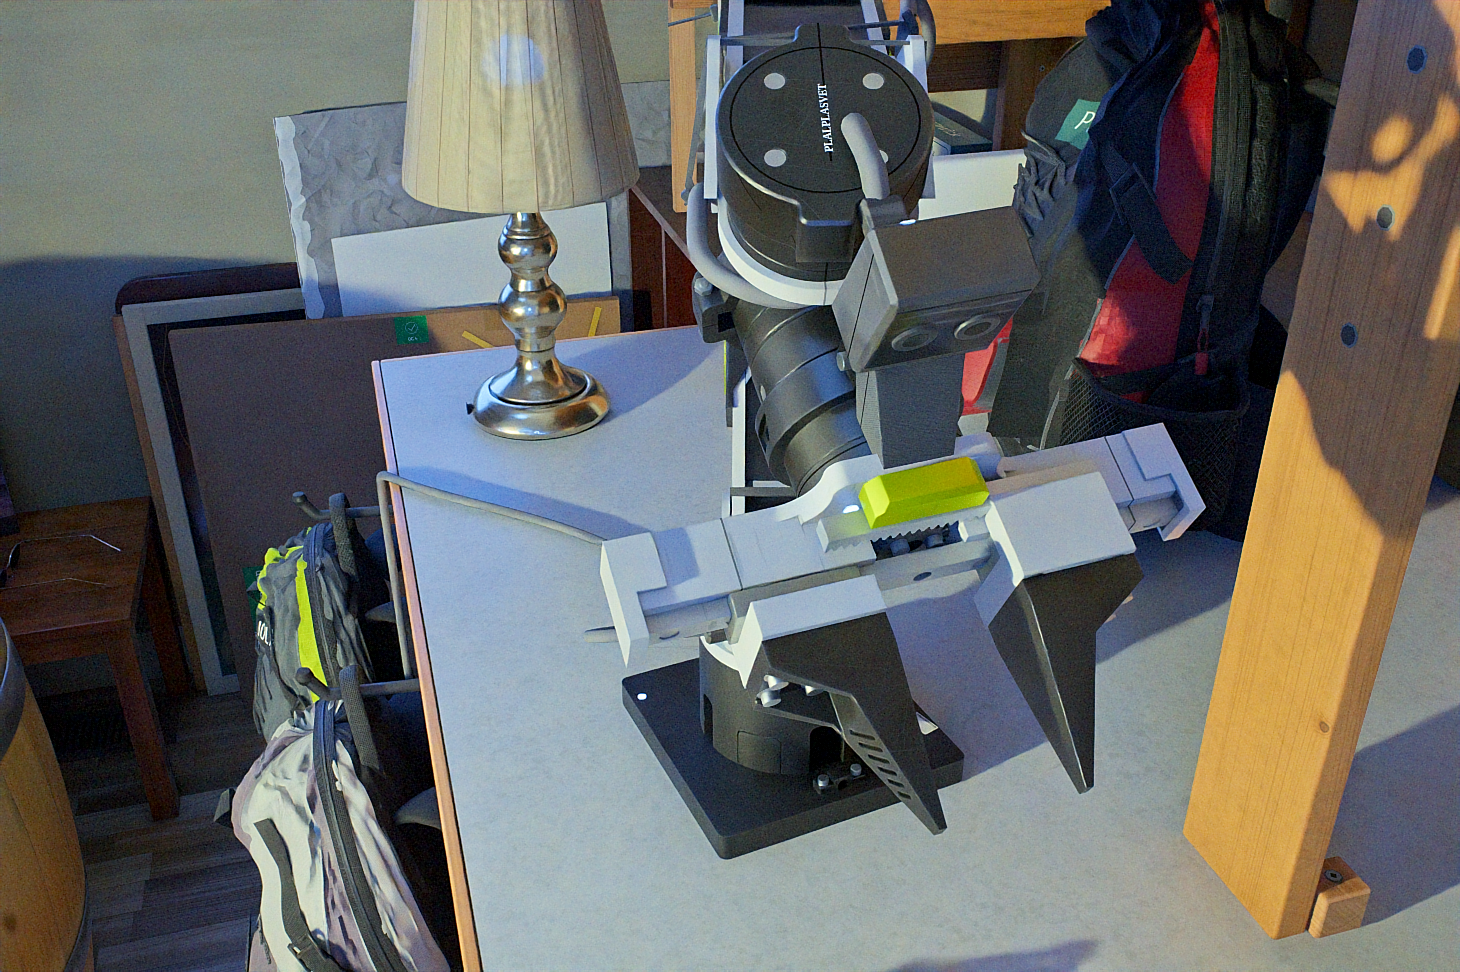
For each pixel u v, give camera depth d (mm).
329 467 2200
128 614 1929
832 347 412
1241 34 822
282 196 2120
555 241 1039
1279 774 588
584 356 1212
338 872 962
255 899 1961
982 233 343
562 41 917
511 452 1045
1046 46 1371
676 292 2063
